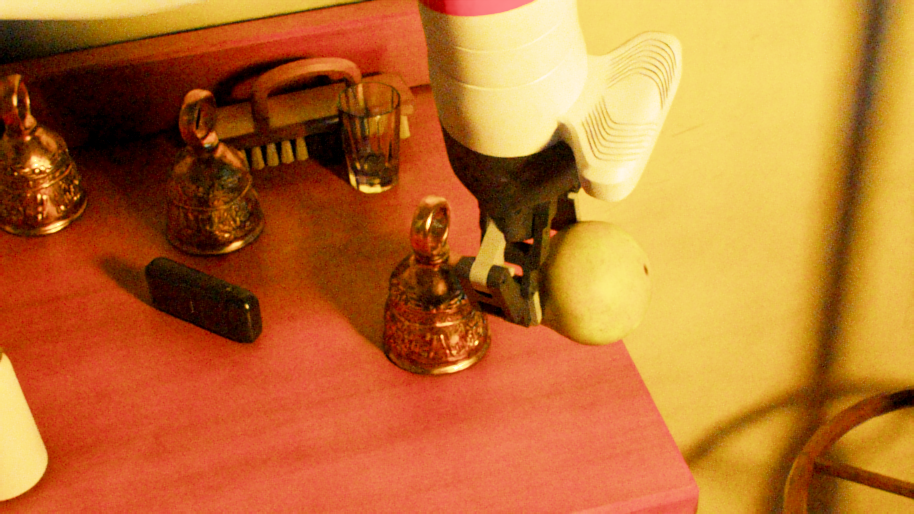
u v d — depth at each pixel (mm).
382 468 946
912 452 1791
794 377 1659
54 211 1125
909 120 1479
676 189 1458
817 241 1545
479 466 945
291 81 1223
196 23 1228
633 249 884
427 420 976
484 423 972
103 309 1067
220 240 1100
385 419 978
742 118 1426
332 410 985
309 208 1144
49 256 1113
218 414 986
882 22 1400
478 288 811
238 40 1193
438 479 938
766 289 1568
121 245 1119
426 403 987
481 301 830
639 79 744
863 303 1617
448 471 943
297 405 990
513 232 805
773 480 1756
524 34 686
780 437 1713
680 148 1429
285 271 1091
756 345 1614
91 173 1187
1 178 1111
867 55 1418
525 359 1015
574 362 1011
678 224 1485
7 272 1101
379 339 1034
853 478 1395
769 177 1478
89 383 1011
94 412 991
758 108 1424
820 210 1521
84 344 1040
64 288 1085
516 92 717
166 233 1124
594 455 948
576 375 1002
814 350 1641
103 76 1178
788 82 1414
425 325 987
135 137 1221
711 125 1422
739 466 1726
